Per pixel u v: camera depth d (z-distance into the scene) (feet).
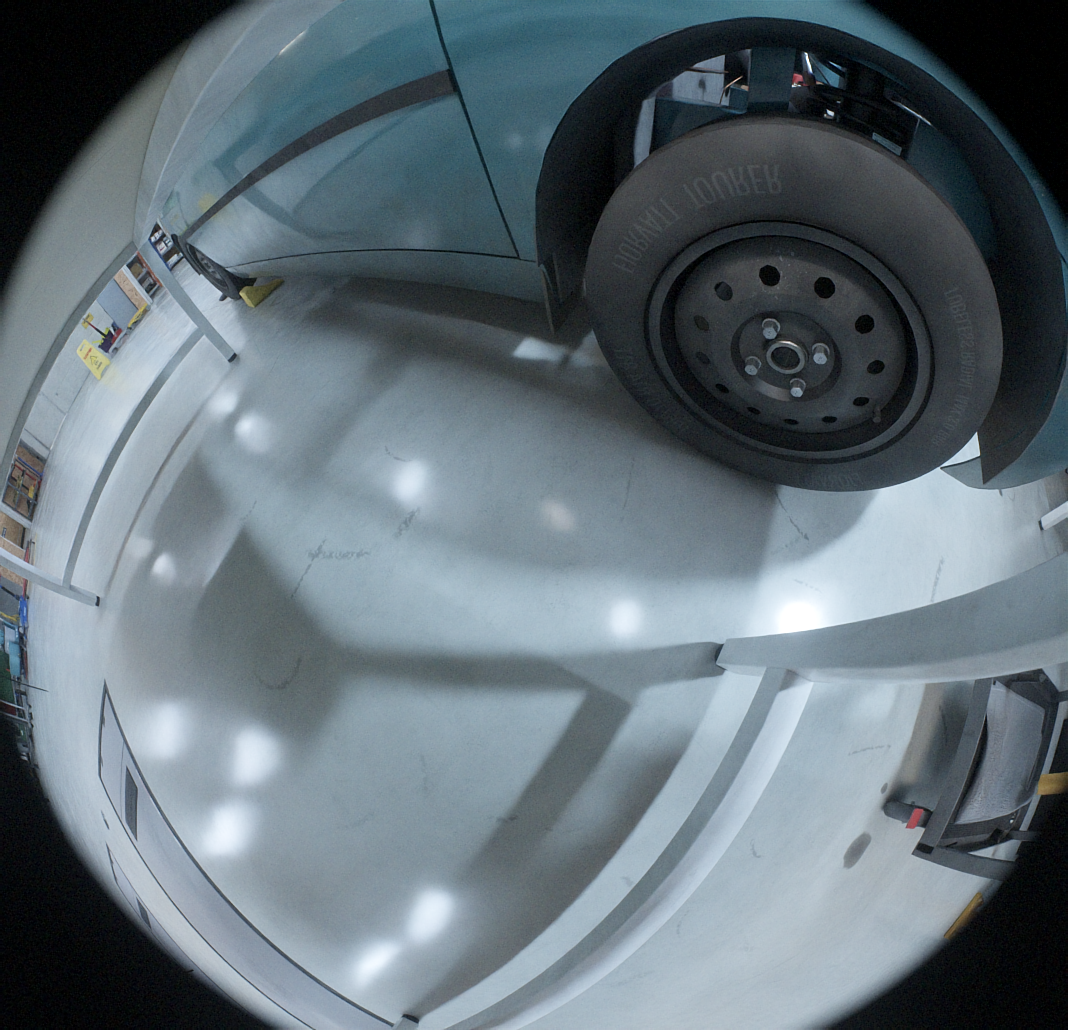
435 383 2.456
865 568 1.707
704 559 1.832
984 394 0.524
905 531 1.765
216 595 1.870
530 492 2.052
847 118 0.363
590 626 1.734
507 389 2.380
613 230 1.014
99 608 1.786
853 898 0.683
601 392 2.323
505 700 1.604
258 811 1.227
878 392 0.979
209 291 4.689
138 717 1.347
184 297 2.002
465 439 2.231
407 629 1.768
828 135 0.348
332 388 2.556
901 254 0.473
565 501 2.017
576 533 1.938
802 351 1.095
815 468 1.510
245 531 2.069
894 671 0.495
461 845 1.266
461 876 1.174
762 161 0.525
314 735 1.508
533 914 1.054
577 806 1.356
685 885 0.654
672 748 1.449
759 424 1.695
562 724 1.542
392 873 1.154
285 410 2.522
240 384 2.804
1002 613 0.232
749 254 0.900
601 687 1.607
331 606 1.830
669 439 2.147
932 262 0.406
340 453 2.268
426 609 1.809
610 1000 0.612
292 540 2.017
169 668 1.605
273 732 1.494
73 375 6.180
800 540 1.826
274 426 2.460
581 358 2.464
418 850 1.240
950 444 0.781
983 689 0.743
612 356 1.680
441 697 1.617
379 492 2.116
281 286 3.702
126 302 5.723
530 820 1.332
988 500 1.747
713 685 1.560
